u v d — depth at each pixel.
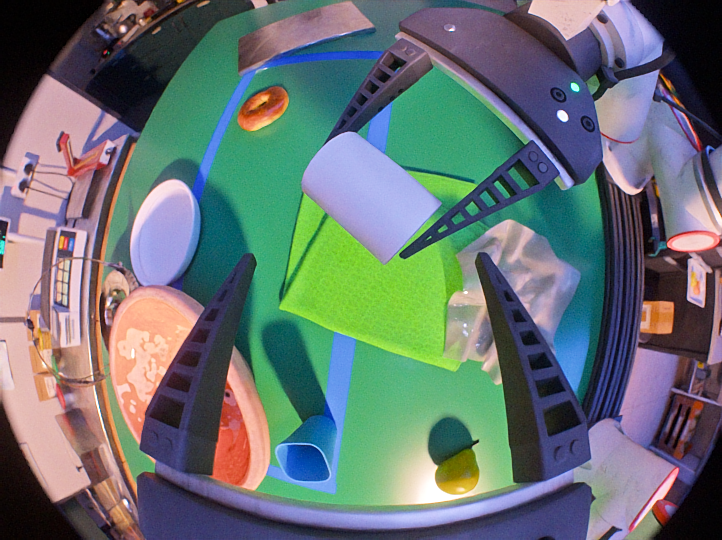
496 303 0.079
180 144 0.394
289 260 0.349
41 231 0.328
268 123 0.365
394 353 0.339
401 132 0.353
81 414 0.388
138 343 0.285
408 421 0.332
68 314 0.329
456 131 0.346
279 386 0.350
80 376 0.385
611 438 0.213
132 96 1.289
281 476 0.343
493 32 0.065
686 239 0.128
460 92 0.349
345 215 0.118
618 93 0.080
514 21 0.057
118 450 0.417
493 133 0.341
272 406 0.350
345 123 0.118
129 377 0.269
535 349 0.063
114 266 0.300
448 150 0.346
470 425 0.324
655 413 0.939
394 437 0.333
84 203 0.410
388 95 0.107
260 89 0.383
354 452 0.336
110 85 0.934
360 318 0.332
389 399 0.336
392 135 0.354
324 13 0.372
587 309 0.314
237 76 0.393
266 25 0.404
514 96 0.074
